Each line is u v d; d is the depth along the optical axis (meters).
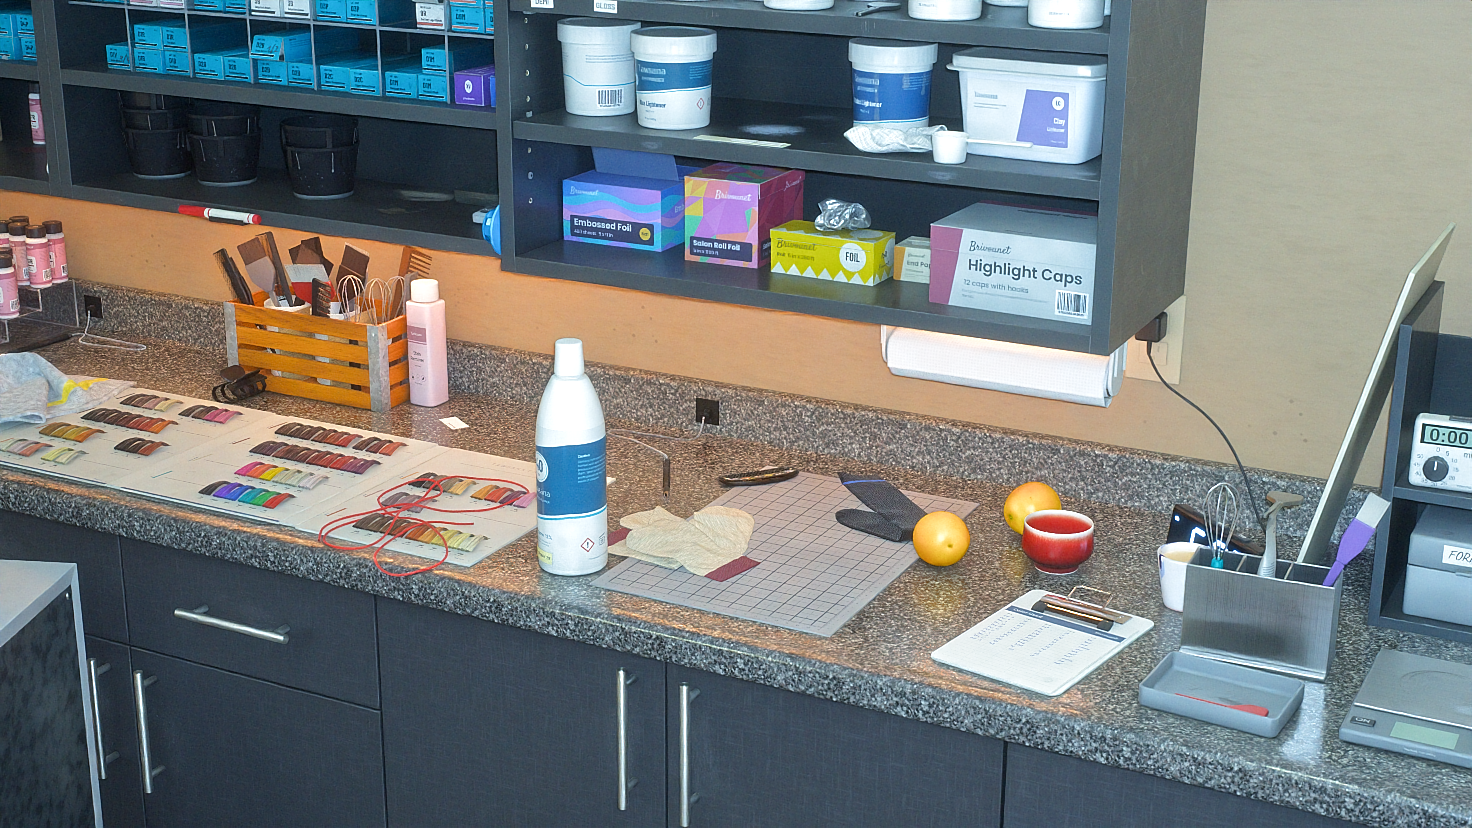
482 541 2.387
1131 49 2.087
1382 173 2.292
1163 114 2.235
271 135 3.011
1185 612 2.097
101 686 2.636
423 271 2.905
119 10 2.930
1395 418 2.109
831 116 2.504
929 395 2.633
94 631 2.614
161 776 2.630
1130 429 2.517
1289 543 2.410
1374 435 2.378
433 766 2.403
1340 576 2.054
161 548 2.515
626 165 2.596
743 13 2.273
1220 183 2.380
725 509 2.489
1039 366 2.376
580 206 2.570
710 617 2.189
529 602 2.231
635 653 2.179
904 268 2.401
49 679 2.413
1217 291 2.418
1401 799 1.825
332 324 2.860
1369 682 2.003
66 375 2.975
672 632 2.154
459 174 2.872
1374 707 1.952
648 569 2.310
